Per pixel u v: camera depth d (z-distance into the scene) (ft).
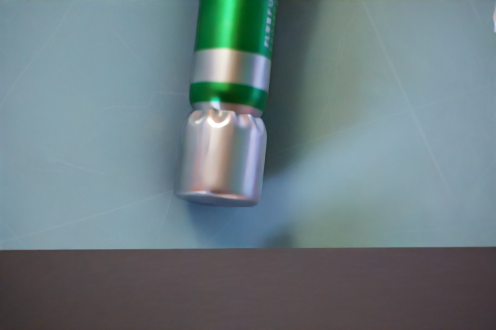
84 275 0.168
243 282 0.166
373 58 0.784
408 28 0.795
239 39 0.705
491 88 0.815
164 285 0.165
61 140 0.705
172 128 0.730
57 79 0.707
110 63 0.719
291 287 0.165
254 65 0.706
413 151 0.790
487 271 0.169
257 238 0.745
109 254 0.175
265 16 0.712
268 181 0.751
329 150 0.768
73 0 0.714
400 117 0.788
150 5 0.731
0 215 0.689
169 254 0.175
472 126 0.807
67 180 0.705
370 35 0.784
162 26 0.733
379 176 0.779
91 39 0.716
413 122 0.791
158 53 0.731
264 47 0.712
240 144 0.697
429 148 0.794
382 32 0.788
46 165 0.701
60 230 0.701
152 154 0.725
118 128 0.718
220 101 0.702
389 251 0.176
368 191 0.775
